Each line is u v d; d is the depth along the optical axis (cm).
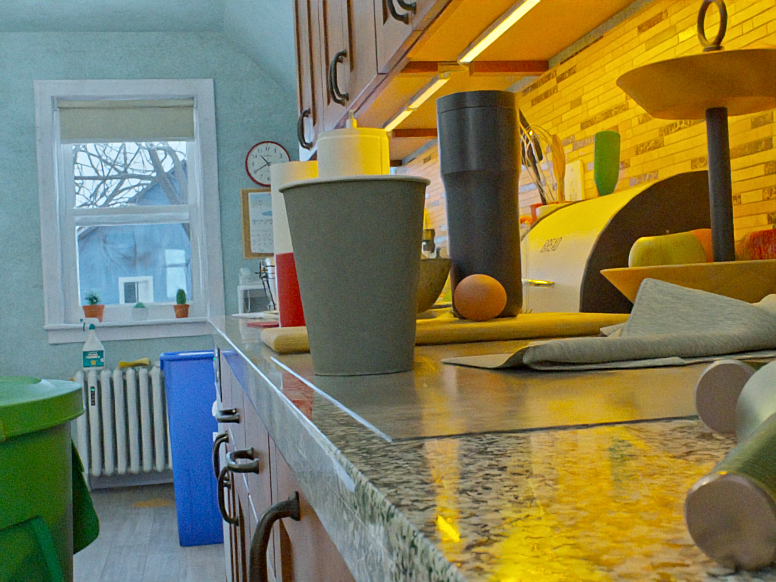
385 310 57.1
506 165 99.0
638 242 102.6
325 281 57.1
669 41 143.7
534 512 20.8
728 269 92.7
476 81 209.7
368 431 34.3
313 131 286.1
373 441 31.9
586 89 174.0
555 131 189.4
